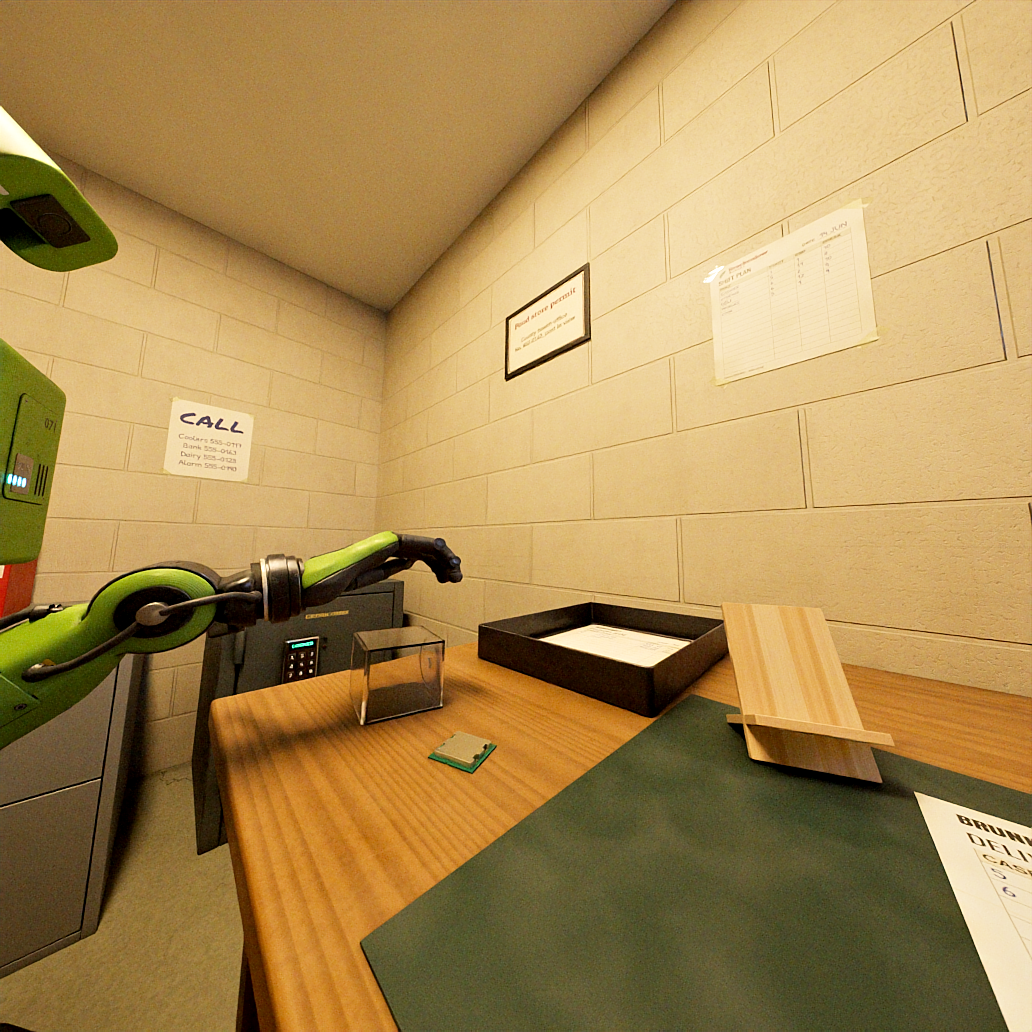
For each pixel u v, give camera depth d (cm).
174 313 136.4
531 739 30.0
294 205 135.8
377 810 21.7
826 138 60.1
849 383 55.2
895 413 51.2
